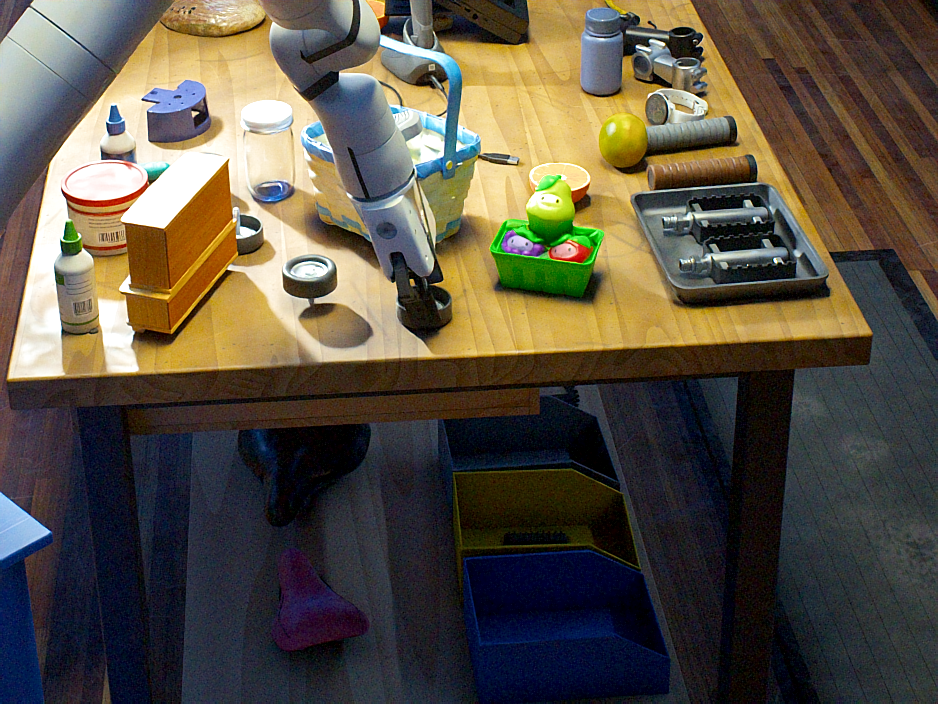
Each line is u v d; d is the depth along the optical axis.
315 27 1.778
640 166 2.328
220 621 2.565
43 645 2.882
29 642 1.741
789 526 3.048
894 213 3.943
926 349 3.482
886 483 3.134
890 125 4.301
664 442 3.271
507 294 2.076
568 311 2.039
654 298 2.055
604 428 2.919
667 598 2.914
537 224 2.070
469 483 2.675
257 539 2.717
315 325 2.037
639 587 2.535
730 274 2.055
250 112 2.261
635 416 3.343
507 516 2.700
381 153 1.891
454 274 2.119
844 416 3.308
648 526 3.070
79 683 2.805
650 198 2.217
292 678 2.461
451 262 2.142
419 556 2.667
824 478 3.153
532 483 2.674
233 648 2.516
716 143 2.366
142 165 2.348
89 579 3.015
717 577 2.952
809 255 2.086
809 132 4.288
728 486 3.147
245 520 2.757
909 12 4.863
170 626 2.908
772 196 2.207
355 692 2.433
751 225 2.138
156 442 3.337
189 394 1.984
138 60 2.680
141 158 2.408
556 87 2.540
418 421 2.957
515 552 2.526
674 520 3.081
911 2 4.920
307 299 2.085
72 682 2.808
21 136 1.532
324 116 1.871
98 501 2.115
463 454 2.864
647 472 3.198
